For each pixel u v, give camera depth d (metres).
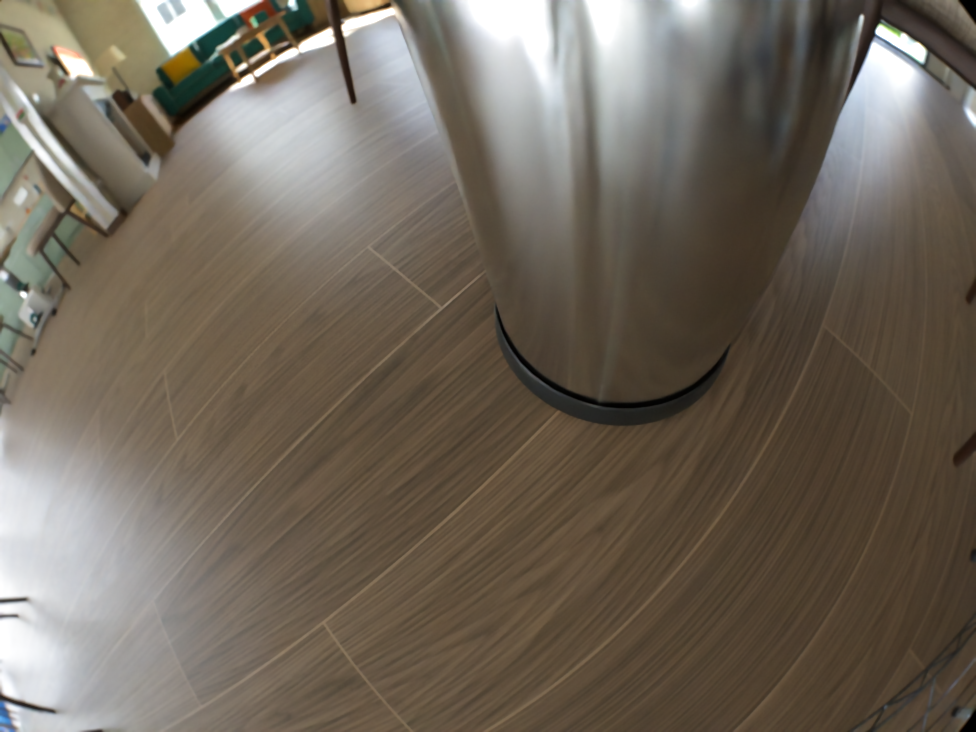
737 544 0.255
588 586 0.276
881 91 0.567
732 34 0.058
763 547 0.245
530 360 0.330
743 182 0.106
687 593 0.249
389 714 0.245
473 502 0.333
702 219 0.126
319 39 2.339
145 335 0.627
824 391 0.286
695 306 0.180
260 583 0.331
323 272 0.526
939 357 0.233
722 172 0.104
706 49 0.066
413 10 0.098
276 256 0.585
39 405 0.801
